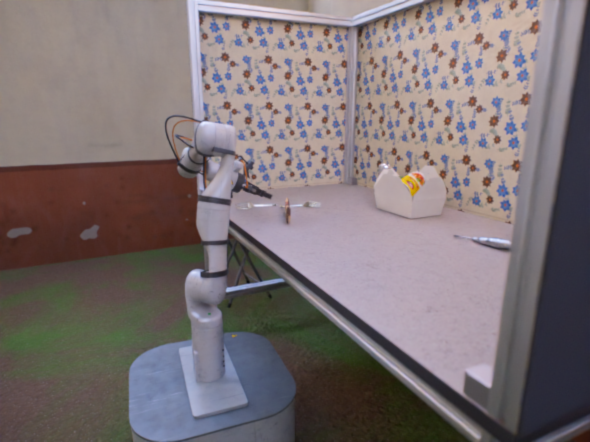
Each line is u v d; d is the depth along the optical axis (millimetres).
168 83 3158
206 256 1956
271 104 1973
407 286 877
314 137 2110
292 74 1983
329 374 1745
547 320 431
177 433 1024
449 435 1409
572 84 372
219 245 1134
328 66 2053
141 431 1031
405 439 1392
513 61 1311
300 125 2062
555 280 421
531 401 454
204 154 1130
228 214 1152
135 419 1072
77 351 1922
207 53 1797
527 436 480
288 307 2360
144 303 2416
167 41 3089
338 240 1205
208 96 1840
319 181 2182
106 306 2379
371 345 746
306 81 2022
